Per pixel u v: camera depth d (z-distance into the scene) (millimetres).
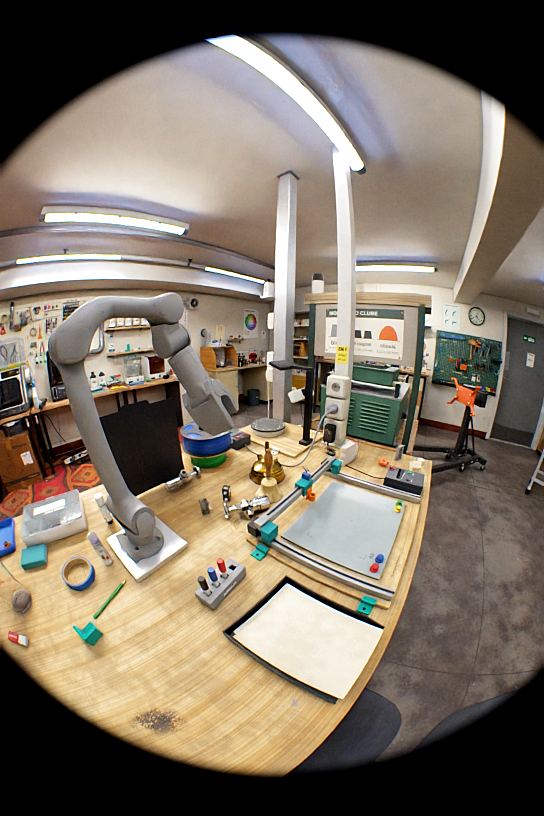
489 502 1340
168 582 323
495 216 515
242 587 345
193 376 459
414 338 868
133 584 291
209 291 3176
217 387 496
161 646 181
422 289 2829
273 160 732
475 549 938
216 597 290
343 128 429
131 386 2179
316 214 1373
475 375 2597
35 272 949
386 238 1606
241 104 295
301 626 254
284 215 960
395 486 642
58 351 196
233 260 2544
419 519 510
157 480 629
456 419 2952
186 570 364
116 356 2386
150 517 363
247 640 222
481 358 2496
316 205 1232
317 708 100
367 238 1693
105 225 1029
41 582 170
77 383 252
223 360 3569
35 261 896
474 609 534
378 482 707
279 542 439
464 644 365
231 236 1804
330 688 131
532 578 473
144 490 588
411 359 899
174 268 2316
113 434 490
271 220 1509
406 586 317
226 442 783
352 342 880
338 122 389
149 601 266
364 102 238
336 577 349
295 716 87
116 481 323
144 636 189
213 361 3133
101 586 253
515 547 785
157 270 2141
